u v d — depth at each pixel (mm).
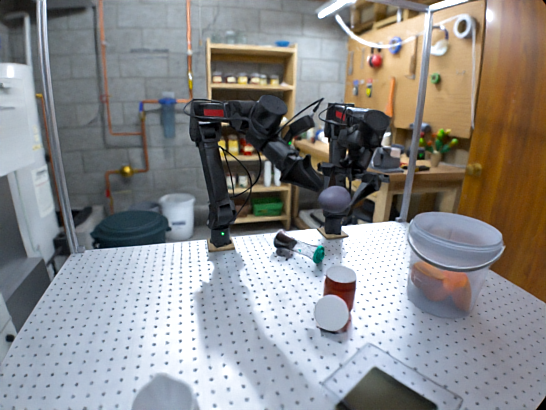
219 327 596
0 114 918
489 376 459
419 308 654
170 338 562
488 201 1359
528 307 631
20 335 530
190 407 390
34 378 439
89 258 845
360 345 552
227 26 2466
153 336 564
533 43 1044
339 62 2800
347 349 543
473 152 1412
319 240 995
